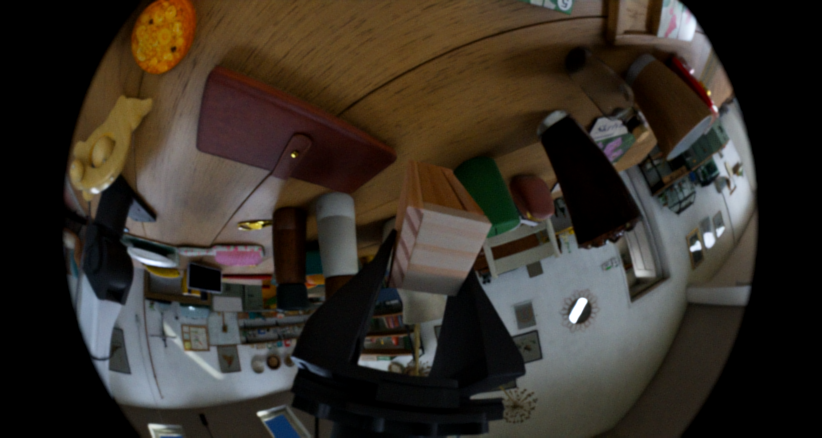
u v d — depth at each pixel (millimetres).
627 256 2849
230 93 86
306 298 249
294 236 264
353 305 73
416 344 304
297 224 274
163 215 174
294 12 67
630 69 101
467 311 92
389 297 1085
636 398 873
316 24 80
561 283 2162
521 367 63
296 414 2248
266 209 264
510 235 910
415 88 148
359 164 202
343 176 214
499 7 82
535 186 319
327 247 242
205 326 1936
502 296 2497
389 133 193
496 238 927
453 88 153
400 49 113
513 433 1704
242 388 1942
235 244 352
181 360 1240
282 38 80
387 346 3047
